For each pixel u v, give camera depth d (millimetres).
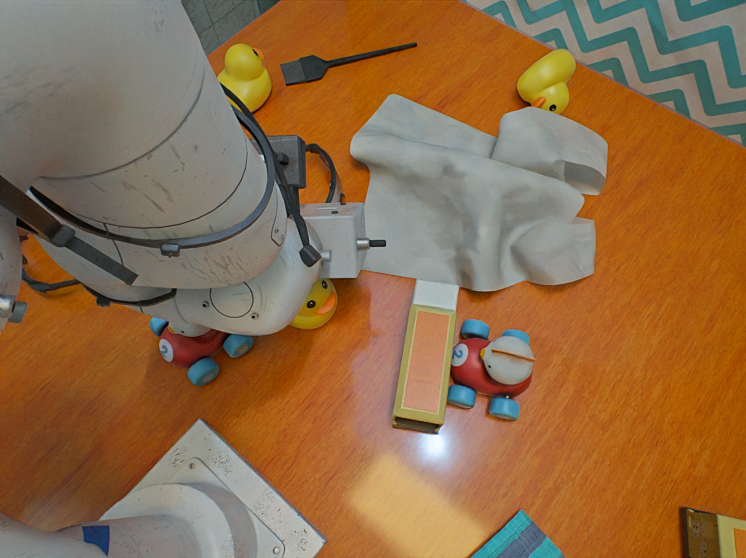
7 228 120
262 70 644
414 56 711
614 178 621
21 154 118
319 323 516
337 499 468
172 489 391
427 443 489
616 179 621
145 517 342
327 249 417
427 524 459
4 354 528
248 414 501
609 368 520
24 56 107
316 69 692
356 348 530
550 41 708
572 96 678
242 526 410
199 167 175
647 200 608
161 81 142
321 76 687
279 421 498
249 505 454
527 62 705
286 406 504
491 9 733
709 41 575
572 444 489
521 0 691
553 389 511
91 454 486
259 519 446
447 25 737
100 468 480
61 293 557
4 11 101
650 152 638
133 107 138
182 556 334
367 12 749
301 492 471
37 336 536
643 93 674
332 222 409
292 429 495
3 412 503
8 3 102
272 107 671
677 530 458
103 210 170
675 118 661
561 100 625
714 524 411
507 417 482
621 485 473
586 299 553
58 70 115
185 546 344
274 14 747
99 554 249
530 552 436
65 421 499
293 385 513
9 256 121
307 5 755
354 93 682
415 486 473
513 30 732
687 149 640
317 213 425
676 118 661
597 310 547
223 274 238
